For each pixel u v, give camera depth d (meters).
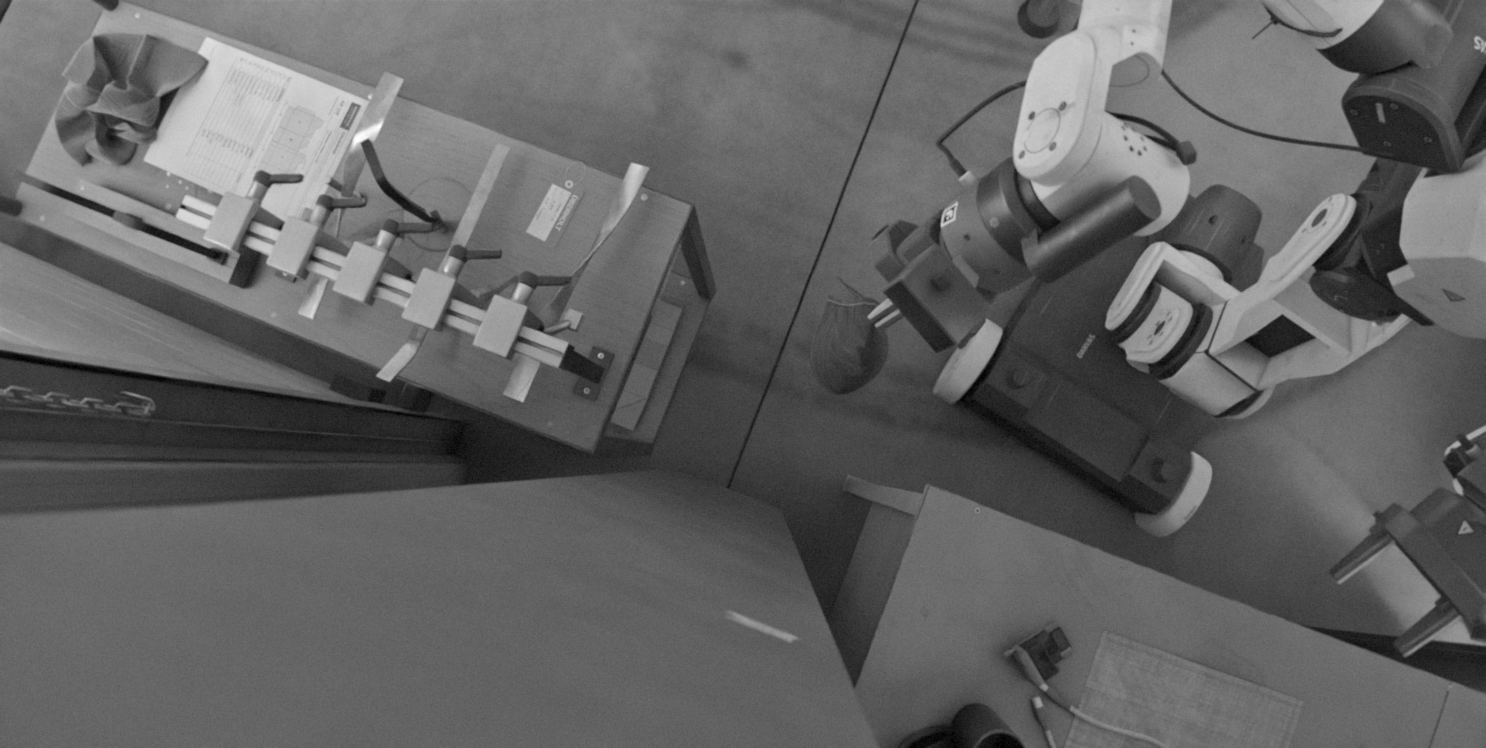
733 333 2.033
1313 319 1.166
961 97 2.092
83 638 0.168
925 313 0.653
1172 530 1.835
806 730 0.318
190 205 0.985
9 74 2.094
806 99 2.089
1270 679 1.036
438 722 0.205
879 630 1.040
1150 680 1.034
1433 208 0.767
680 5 2.111
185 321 2.031
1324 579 1.983
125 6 1.273
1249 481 2.005
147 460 0.916
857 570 1.462
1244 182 2.075
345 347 1.222
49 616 0.170
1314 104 2.097
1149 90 2.096
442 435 1.885
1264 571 1.984
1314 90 2.100
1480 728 1.029
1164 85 2.098
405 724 0.196
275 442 1.236
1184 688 1.033
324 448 1.389
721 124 2.082
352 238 1.237
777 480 2.000
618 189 1.246
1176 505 1.808
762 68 2.096
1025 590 1.046
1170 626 1.042
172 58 1.263
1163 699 1.031
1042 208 0.641
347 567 0.297
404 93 2.087
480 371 1.220
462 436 2.007
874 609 1.186
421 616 0.278
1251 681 1.035
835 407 2.017
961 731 0.983
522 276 0.987
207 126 1.253
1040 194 0.626
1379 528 0.734
